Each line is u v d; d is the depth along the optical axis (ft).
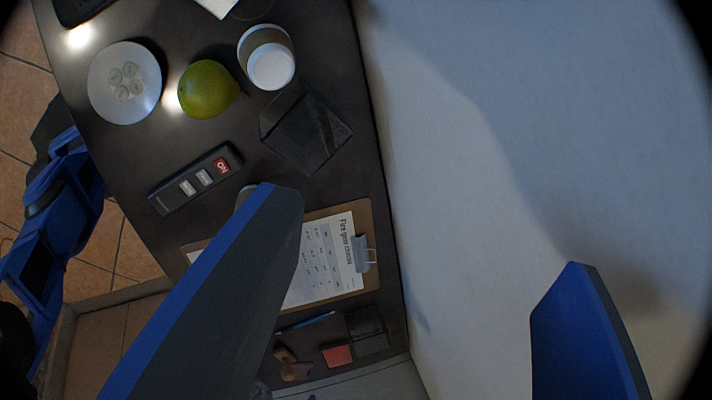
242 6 1.164
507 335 0.834
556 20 0.353
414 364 3.054
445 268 1.266
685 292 0.241
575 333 0.176
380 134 1.637
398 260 2.255
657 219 0.284
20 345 1.073
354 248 2.011
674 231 0.257
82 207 2.097
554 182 0.496
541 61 0.424
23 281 1.348
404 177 1.462
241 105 1.406
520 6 0.411
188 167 1.465
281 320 2.280
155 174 1.468
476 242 0.906
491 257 0.832
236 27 1.208
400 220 1.814
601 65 0.310
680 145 0.224
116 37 1.063
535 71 0.448
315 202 1.791
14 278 1.196
